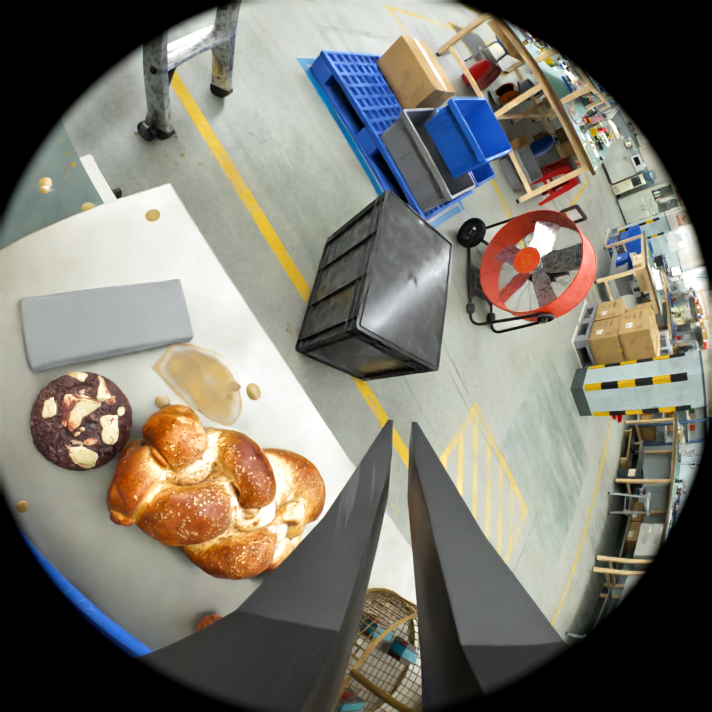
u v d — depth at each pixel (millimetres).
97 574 252
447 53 2882
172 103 1158
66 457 246
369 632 375
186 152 1171
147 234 331
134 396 302
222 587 316
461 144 1537
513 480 2160
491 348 2241
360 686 384
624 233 5902
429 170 1612
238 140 1316
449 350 1942
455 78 2825
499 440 2121
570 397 3043
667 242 7984
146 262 326
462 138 1516
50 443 239
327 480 413
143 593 272
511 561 2019
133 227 323
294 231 1414
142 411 304
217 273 371
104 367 290
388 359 1201
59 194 464
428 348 1165
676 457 3382
